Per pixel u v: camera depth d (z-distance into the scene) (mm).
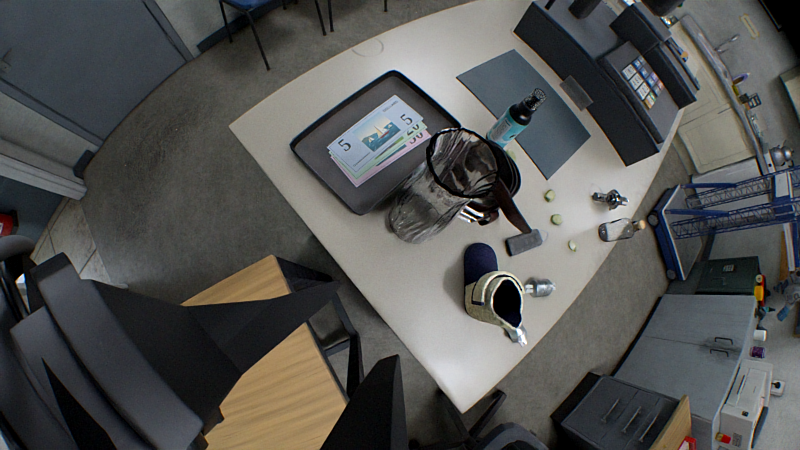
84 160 1227
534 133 417
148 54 1044
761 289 549
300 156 383
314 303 78
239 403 360
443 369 404
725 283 848
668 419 655
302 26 1350
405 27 418
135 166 1293
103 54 799
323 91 409
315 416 364
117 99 1128
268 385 363
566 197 419
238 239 1308
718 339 707
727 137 819
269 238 1314
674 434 613
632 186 429
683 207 1241
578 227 419
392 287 405
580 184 422
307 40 1348
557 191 419
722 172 1024
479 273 373
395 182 403
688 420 619
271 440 360
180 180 1303
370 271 404
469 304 375
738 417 385
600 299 1371
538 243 402
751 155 646
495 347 408
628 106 330
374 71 413
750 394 375
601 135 429
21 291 563
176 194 1301
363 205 402
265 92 1331
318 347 390
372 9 1370
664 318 1203
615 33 334
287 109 406
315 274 748
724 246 1193
